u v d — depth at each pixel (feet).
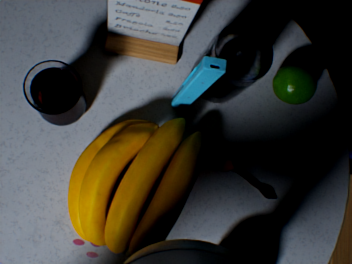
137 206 1.201
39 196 1.413
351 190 2.668
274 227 1.583
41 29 1.510
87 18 1.556
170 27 1.394
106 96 1.522
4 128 1.425
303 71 1.525
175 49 1.565
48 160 1.439
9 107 1.440
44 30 1.512
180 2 1.198
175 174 1.256
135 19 1.365
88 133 1.485
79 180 1.339
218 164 1.569
